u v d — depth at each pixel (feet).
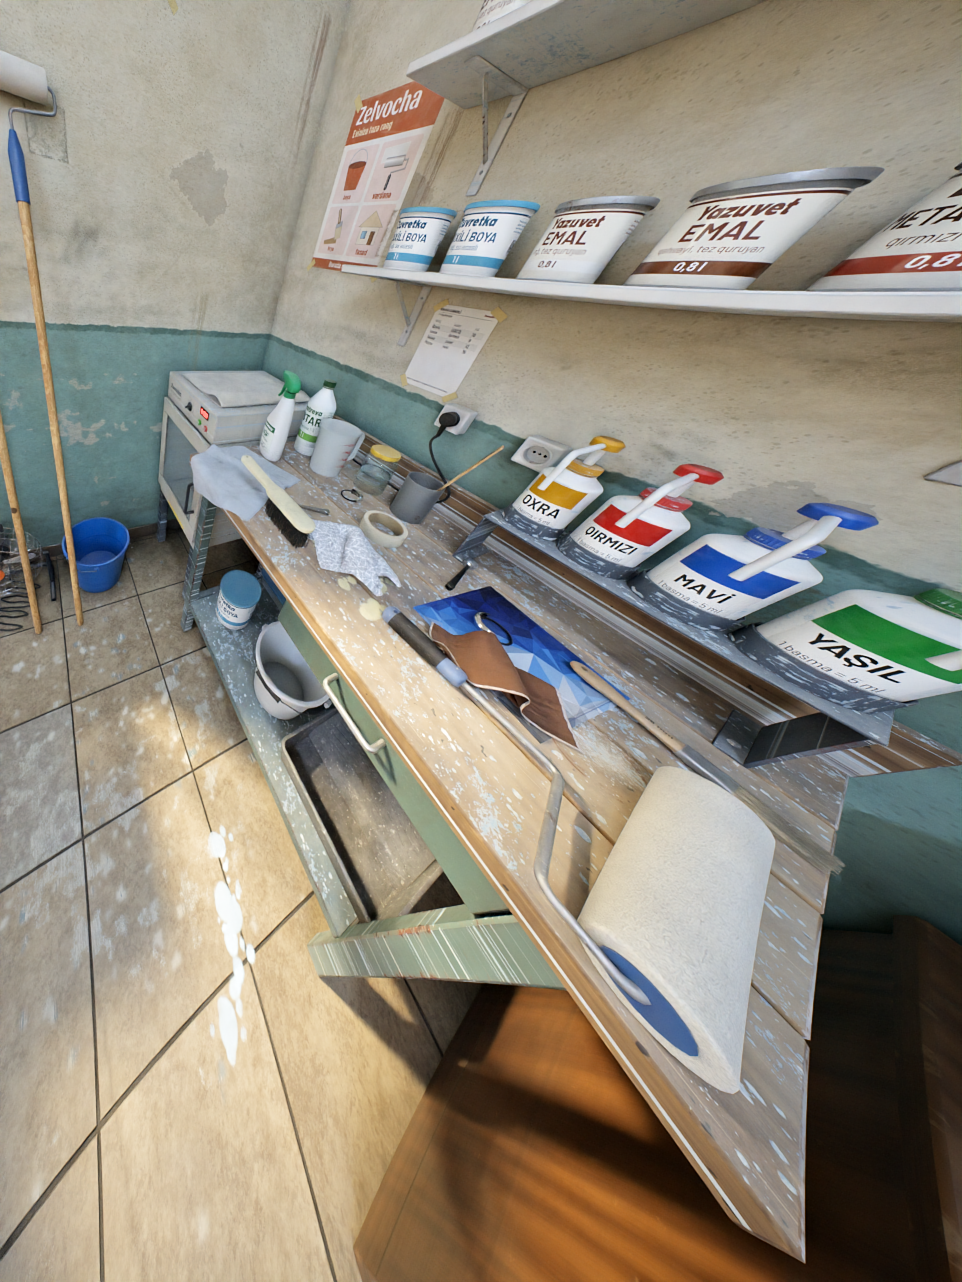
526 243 2.279
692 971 0.937
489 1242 1.656
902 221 1.237
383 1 2.955
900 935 1.593
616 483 2.054
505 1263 1.587
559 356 2.197
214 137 3.298
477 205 2.066
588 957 1.039
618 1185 1.526
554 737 1.486
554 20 1.714
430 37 2.668
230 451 3.323
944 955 1.542
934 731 1.522
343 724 3.143
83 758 3.335
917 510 1.465
